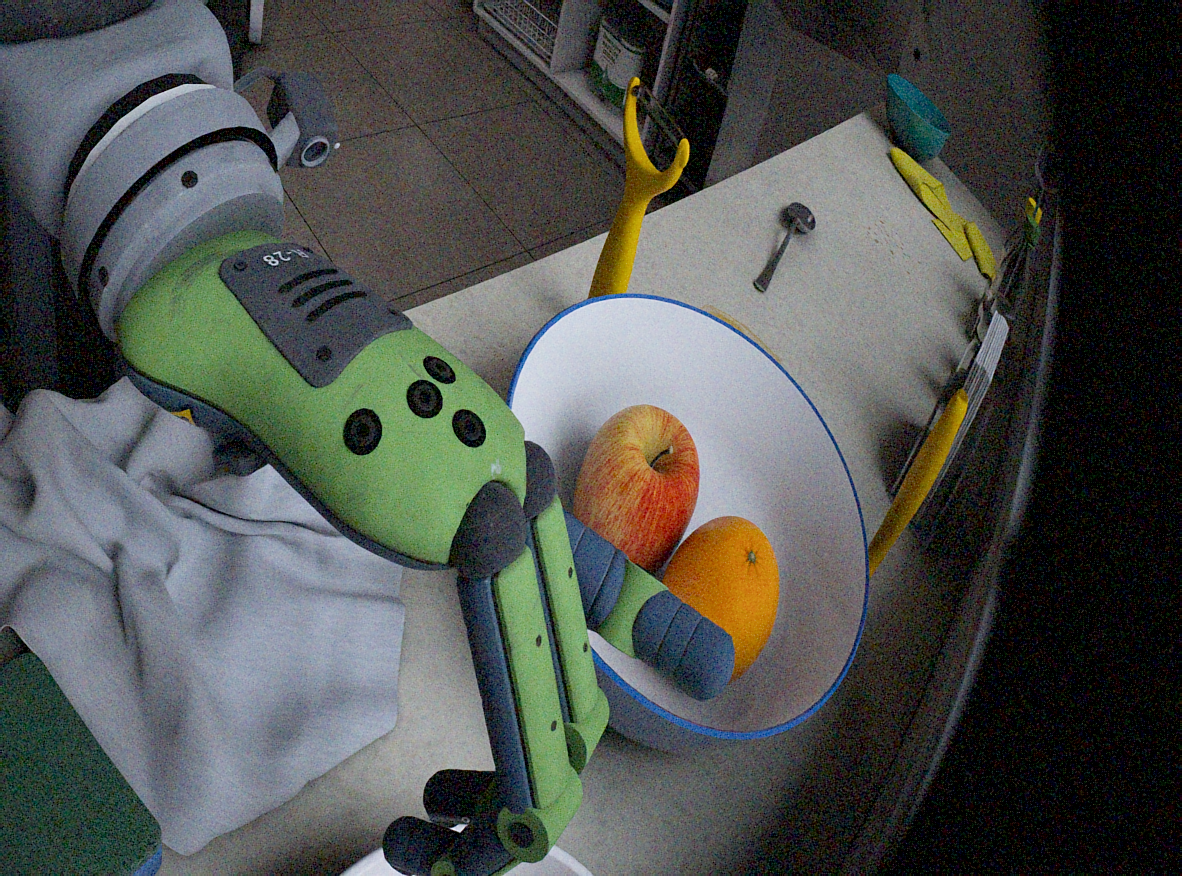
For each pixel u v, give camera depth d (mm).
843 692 304
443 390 166
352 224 2225
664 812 281
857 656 319
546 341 409
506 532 146
